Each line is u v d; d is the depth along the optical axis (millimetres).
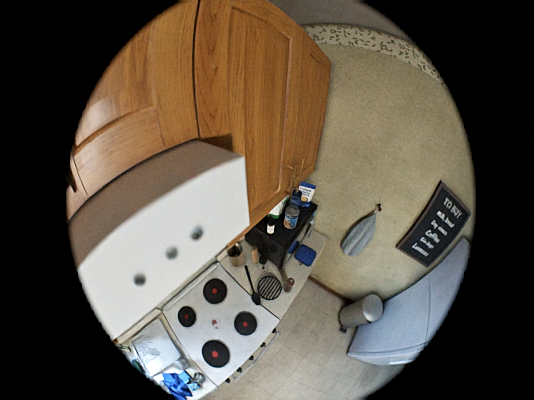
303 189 924
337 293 1402
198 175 110
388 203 649
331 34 360
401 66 235
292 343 1019
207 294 705
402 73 257
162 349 324
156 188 93
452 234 280
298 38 245
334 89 568
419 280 561
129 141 108
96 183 74
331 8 178
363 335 816
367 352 559
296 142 533
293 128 467
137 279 71
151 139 139
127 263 64
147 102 109
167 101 132
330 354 852
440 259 382
